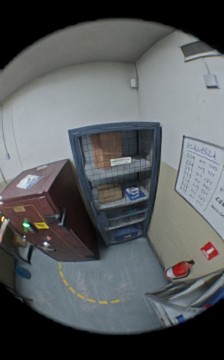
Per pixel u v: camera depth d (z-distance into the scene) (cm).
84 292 64.1
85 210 137.0
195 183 51.4
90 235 120.2
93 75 67.3
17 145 76.1
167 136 70.3
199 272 34.1
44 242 70.1
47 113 75.1
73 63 48.1
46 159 98.9
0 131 53.3
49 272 81.0
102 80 73.3
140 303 47.2
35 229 57.8
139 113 102.6
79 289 67.5
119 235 134.6
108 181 132.1
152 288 68.8
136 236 145.9
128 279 89.1
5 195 42.6
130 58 53.4
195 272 38.5
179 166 63.8
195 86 27.3
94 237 140.5
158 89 57.4
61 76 56.4
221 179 32.0
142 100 86.7
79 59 43.8
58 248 79.6
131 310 36.2
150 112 81.7
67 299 42.8
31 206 48.7
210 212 39.5
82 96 78.3
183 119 48.8
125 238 140.0
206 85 19.4
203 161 42.6
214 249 30.1
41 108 69.2
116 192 101.8
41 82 50.5
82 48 26.3
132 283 82.2
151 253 125.2
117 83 78.8
